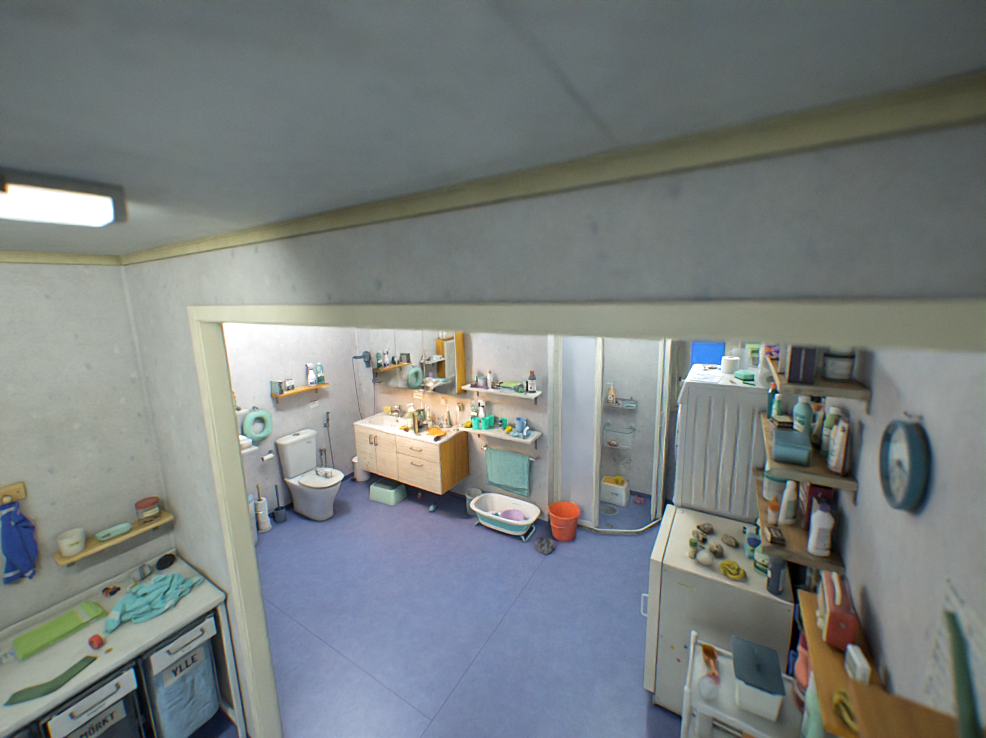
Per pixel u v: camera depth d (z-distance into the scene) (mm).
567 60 373
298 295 1171
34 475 1695
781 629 1744
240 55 349
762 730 1288
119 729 1618
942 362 899
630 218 644
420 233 884
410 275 921
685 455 2414
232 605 1851
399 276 940
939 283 471
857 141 486
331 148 579
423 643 2571
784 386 1442
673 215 610
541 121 508
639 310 648
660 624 2043
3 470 1621
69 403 1770
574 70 391
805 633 1234
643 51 362
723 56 374
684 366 3897
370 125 504
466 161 658
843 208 506
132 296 1899
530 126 523
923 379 979
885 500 1143
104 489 1891
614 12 309
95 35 317
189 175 685
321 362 4451
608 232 666
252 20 305
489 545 3532
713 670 1450
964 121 435
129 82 387
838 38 352
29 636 1617
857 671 1041
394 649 2534
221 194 819
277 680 2355
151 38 323
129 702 1641
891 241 487
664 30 333
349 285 1042
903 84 440
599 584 3030
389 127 512
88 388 1819
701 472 2381
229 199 863
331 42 335
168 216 1020
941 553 840
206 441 1706
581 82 414
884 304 491
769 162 538
